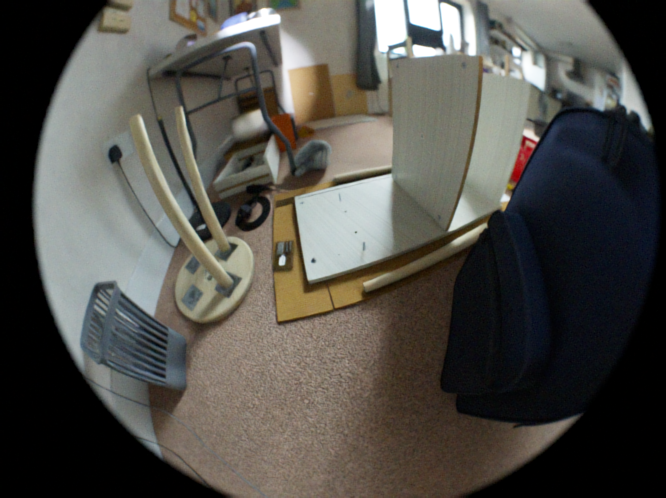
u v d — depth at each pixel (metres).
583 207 0.062
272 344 0.283
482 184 0.562
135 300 0.220
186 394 0.130
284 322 0.323
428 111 0.395
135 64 0.201
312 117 1.843
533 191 0.154
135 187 0.334
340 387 0.215
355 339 0.292
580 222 0.064
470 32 1.585
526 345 0.069
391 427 0.138
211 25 0.751
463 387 0.120
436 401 0.164
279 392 0.200
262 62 1.003
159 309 0.292
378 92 1.937
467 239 0.409
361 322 0.321
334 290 0.380
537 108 2.077
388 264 0.423
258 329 0.307
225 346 0.262
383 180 0.701
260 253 0.484
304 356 0.266
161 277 0.375
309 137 1.368
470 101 0.265
